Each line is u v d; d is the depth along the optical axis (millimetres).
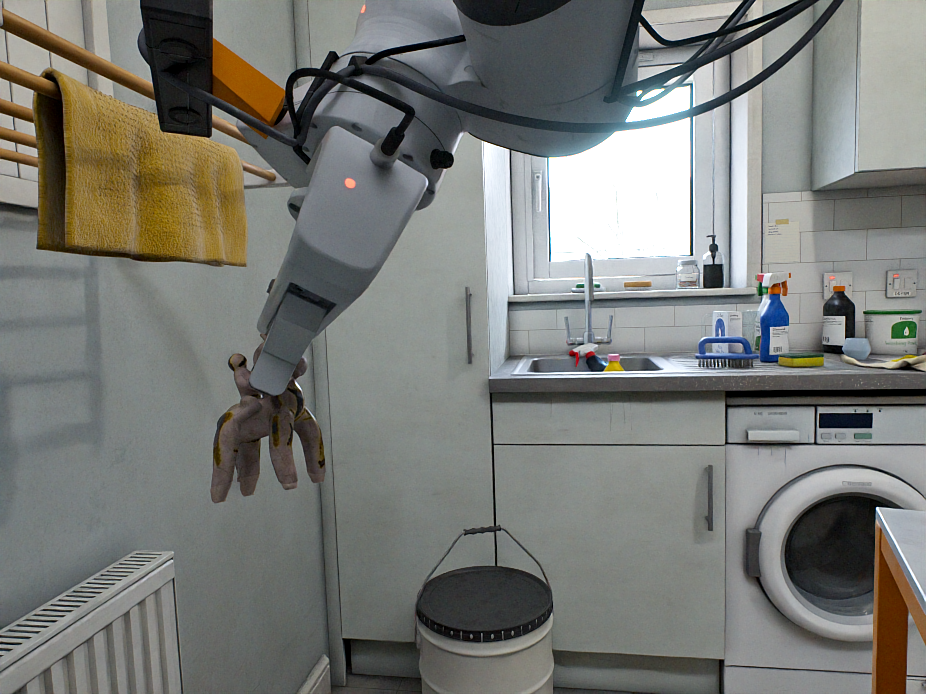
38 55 835
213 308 1249
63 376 875
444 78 354
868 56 1663
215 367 1252
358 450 1725
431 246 1641
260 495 1422
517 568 1685
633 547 1631
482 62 333
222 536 1265
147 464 1045
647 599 1637
